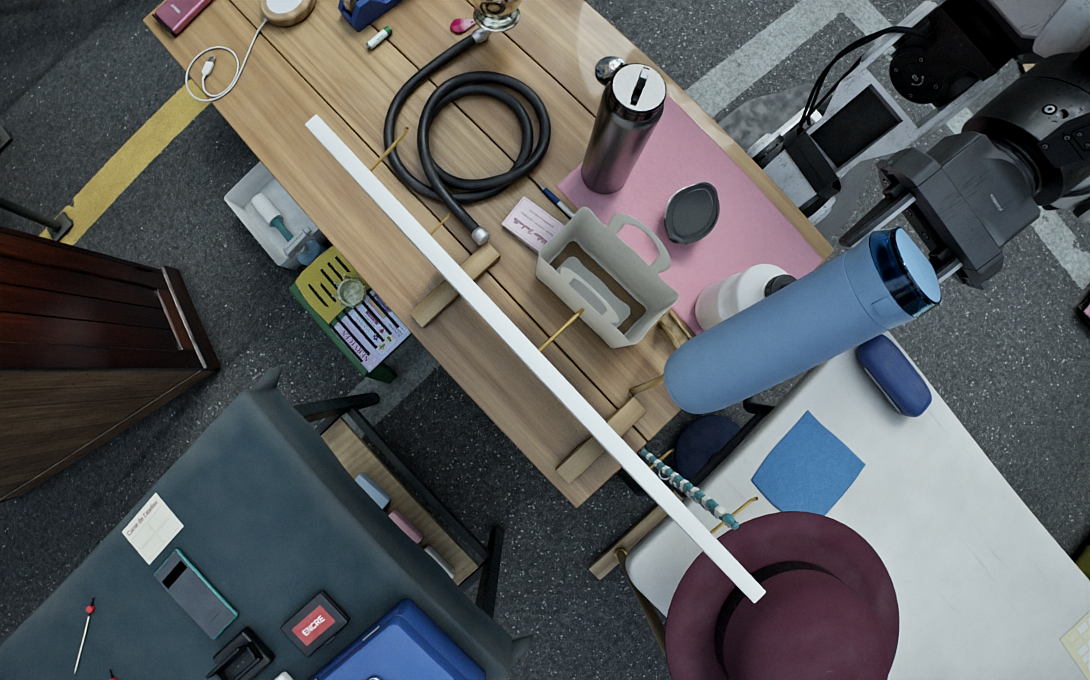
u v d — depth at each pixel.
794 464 0.780
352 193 0.804
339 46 0.820
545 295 0.795
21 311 0.865
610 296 0.795
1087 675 0.756
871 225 0.352
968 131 0.318
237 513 0.753
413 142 0.810
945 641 0.761
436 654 0.669
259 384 0.811
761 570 0.563
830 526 0.570
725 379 0.435
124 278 1.233
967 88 0.692
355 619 0.744
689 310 0.791
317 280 1.278
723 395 0.448
